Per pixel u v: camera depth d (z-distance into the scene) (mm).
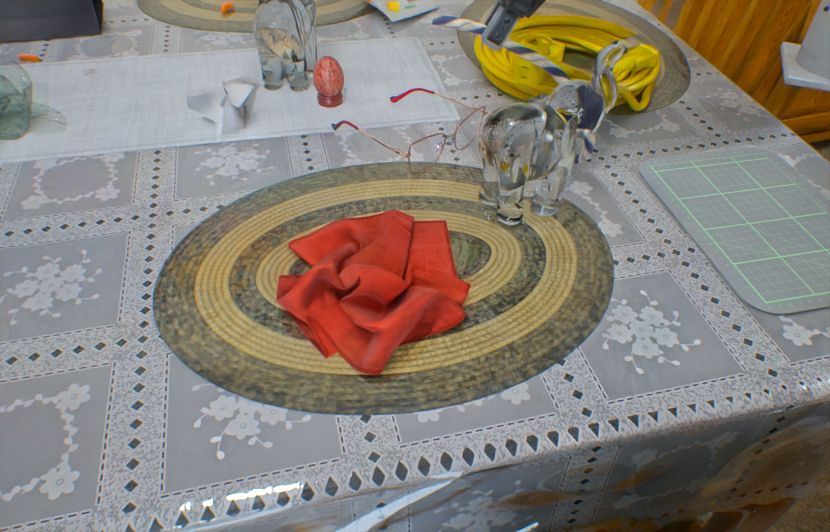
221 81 822
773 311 549
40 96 781
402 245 565
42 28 888
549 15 919
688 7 1199
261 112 768
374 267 518
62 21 890
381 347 480
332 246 583
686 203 657
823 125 2031
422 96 807
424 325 524
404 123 759
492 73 799
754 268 588
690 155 723
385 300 522
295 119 757
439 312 521
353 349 503
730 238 618
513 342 515
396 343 487
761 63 1859
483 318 533
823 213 651
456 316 518
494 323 530
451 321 520
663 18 1258
